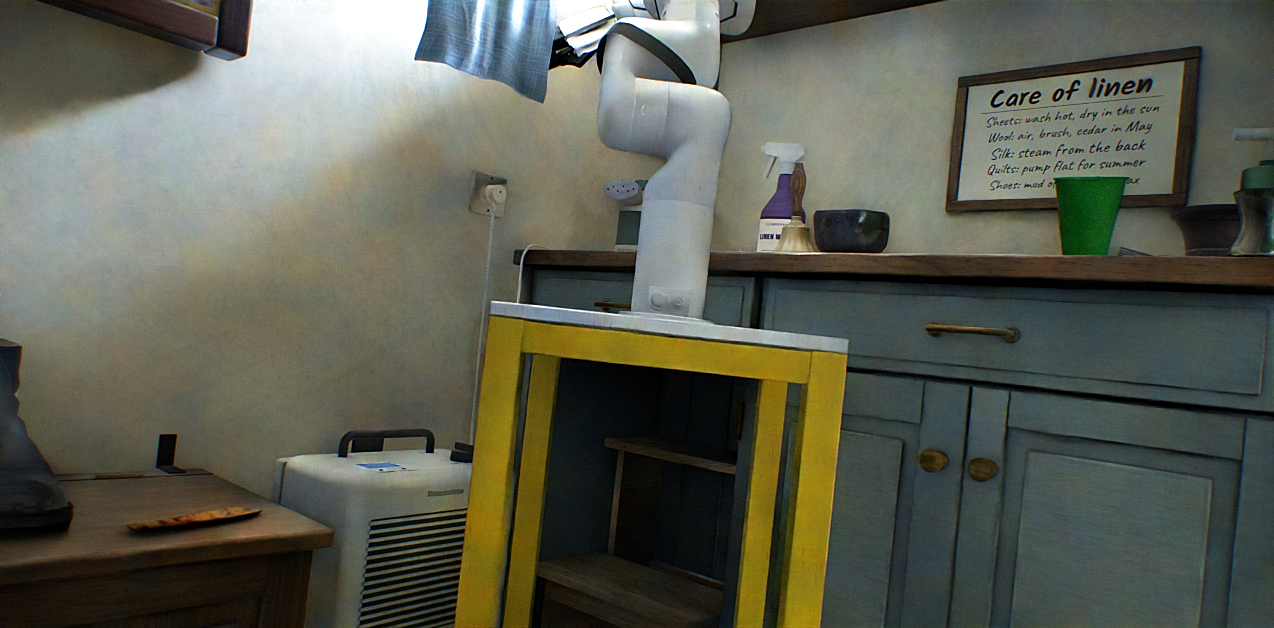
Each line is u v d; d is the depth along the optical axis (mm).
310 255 1410
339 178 1440
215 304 1300
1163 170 1412
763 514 1236
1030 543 1056
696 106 1046
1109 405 1008
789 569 875
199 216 1273
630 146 1069
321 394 1442
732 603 1335
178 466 1274
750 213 1973
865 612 1191
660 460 1915
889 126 1759
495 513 887
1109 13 1498
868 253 1198
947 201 1646
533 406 1252
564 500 1846
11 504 836
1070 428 1034
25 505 841
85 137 1155
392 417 1550
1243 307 933
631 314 1044
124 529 912
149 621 898
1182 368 963
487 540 886
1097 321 1025
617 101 1039
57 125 1130
